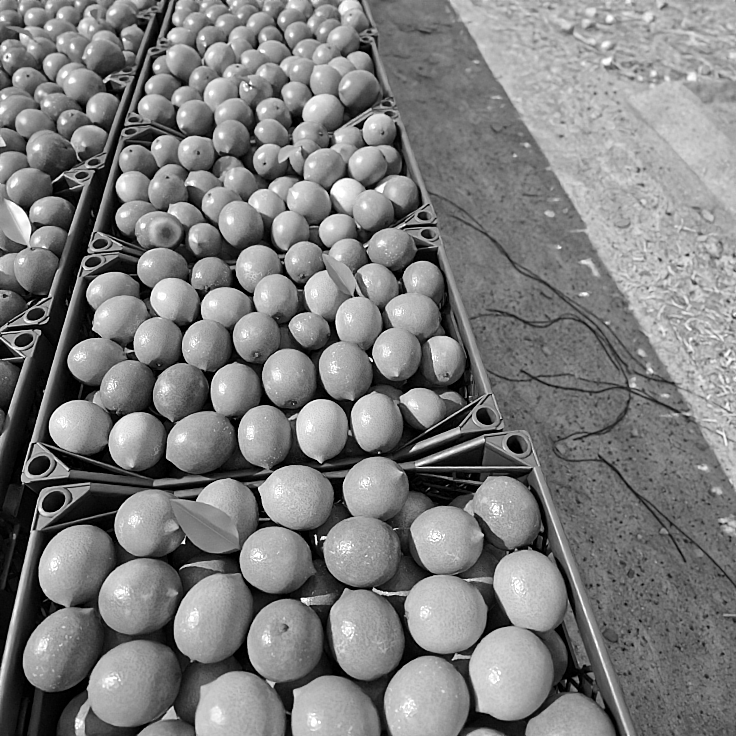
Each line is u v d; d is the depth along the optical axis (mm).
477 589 514
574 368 1367
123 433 558
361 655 432
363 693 426
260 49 1161
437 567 497
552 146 2022
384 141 942
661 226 1734
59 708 493
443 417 612
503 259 1621
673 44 2624
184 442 551
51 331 679
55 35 1246
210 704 405
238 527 510
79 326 687
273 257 738
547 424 1264
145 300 741
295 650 425
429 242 765
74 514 529
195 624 438
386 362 620
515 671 416
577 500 1147
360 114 1015
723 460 1208
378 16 2804
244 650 558
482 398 601
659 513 1129
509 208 1778
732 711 904
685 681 934
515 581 475
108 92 1079
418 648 540
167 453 567
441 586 463
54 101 992
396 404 602
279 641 425
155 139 974
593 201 1811
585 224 1732
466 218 1737
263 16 1248
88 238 841
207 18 1249
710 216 1764
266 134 949
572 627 990
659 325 1463
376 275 703
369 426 573
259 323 640
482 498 532
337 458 655
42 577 471
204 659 441
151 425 575
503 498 518
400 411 602
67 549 478
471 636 449
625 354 1398
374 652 432
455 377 649
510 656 424
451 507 520
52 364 624
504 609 481
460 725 410
